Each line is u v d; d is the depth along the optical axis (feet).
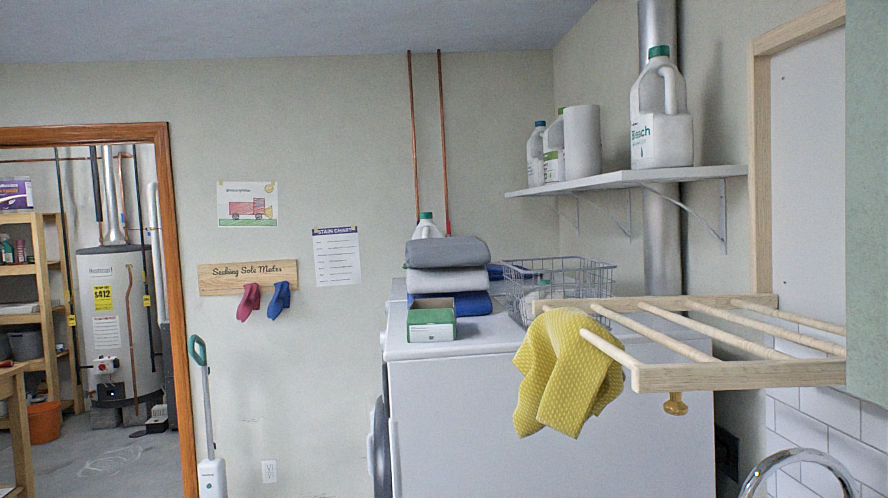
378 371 9.028
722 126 4.435
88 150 16.267
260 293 8.795
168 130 8.502
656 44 4.903
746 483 3.047
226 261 8.722
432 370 3.923
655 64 4.277
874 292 1.792
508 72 8.897
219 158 8.616
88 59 8.278
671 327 4.197
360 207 8.839
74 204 16.329
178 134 8.544
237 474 8.945
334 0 6.475
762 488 4.198
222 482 8.369
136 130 8.433
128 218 16.476
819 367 2.143
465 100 8.869
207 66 8.517
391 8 6.815
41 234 15.154
